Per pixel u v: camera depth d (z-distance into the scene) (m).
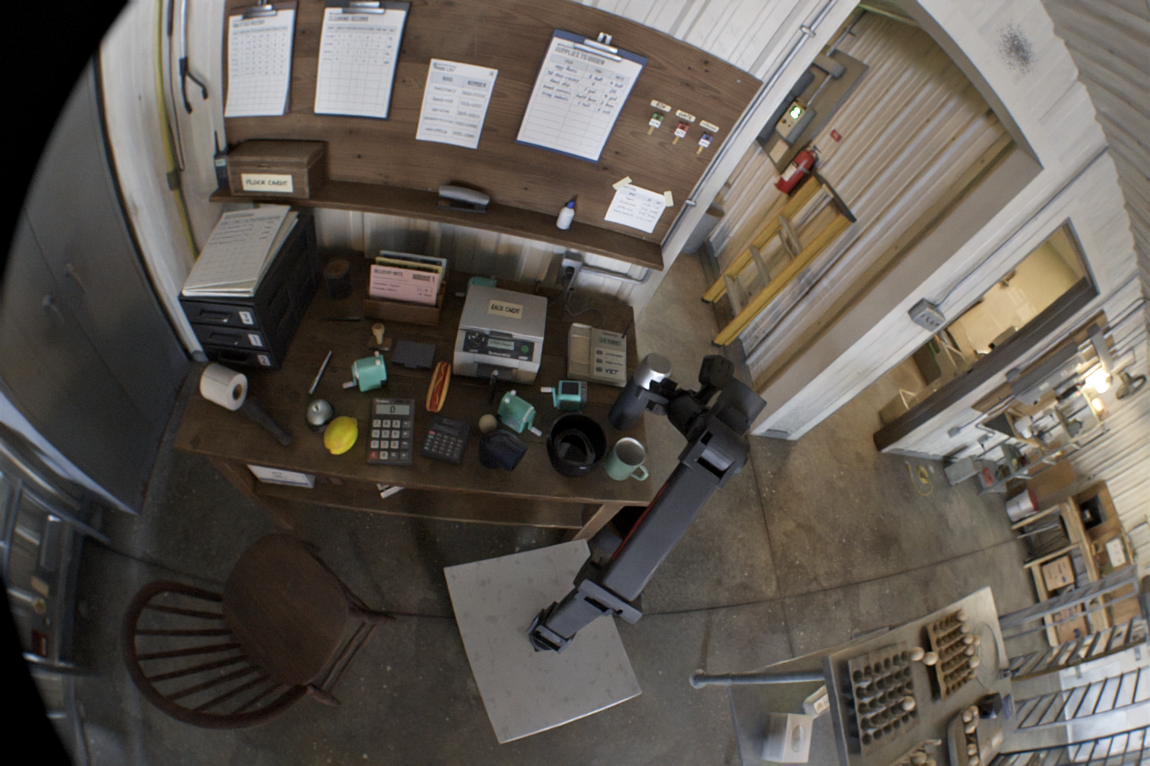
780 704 1.443
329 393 0.772
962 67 0.796
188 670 0.321
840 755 0.853
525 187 0.967
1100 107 0.670
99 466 0.394
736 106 0.855
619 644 0.859
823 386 2.190
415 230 1.011
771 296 2.432
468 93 0.688
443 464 0.861
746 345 2.795
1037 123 0.823
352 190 0.756
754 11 0.647
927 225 1.571
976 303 5.452
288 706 0.506
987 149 1.258
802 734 1.272
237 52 0.281
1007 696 1.239
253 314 0.545
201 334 0.510
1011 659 2.152
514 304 1.007
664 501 0.497
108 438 0.448
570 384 1.040
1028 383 2.337
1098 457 3.442
